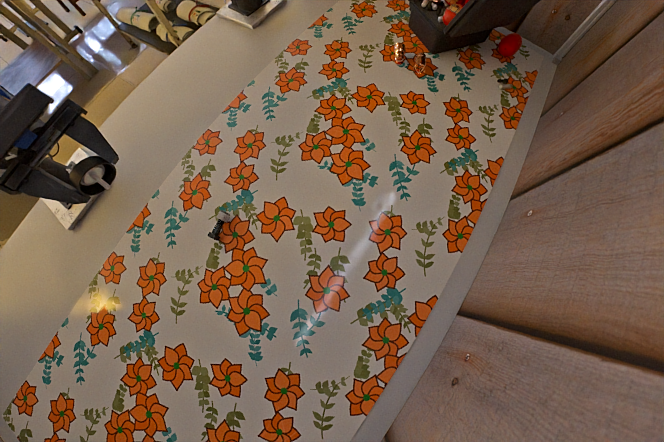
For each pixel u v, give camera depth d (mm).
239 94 516
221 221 423
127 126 501
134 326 388
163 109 511
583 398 139
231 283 411
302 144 480
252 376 371
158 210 446
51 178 264
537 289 249
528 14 523
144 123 502
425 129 489
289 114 499
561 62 532
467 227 436
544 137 433
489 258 403
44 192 260
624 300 150
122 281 409
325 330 392
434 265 419
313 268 419
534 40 565
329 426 351
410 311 399
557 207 291
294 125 492
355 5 598
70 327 384
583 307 181
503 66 543
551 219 292
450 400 270
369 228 436
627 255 166
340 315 399
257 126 492
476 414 220
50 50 1423
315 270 418
